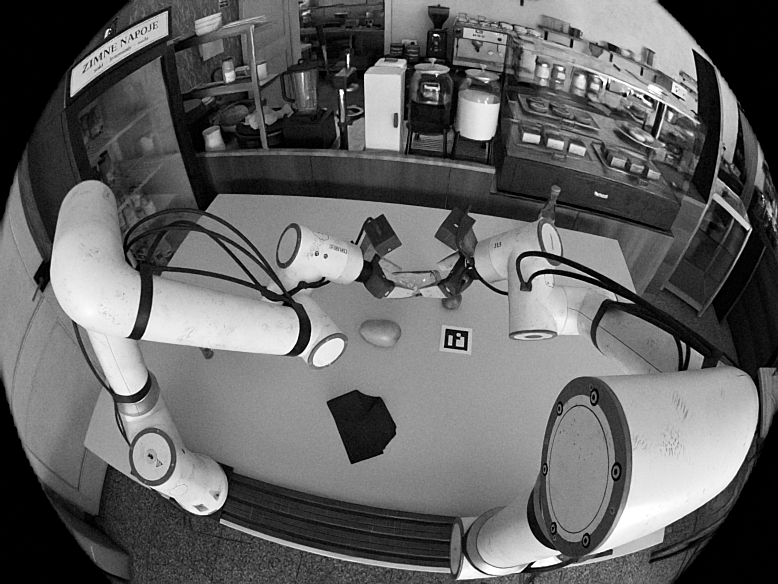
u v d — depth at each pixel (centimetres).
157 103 105.6
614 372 91.3
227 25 97.8
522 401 87.0
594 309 48.3
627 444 13.7
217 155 144.1
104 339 42.3
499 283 111.9
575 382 20.5
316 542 61.7
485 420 84.0
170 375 88.7
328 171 145.6
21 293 81.1
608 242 127.2
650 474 12.8
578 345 97.4
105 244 29.7
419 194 147.7
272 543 132.3
